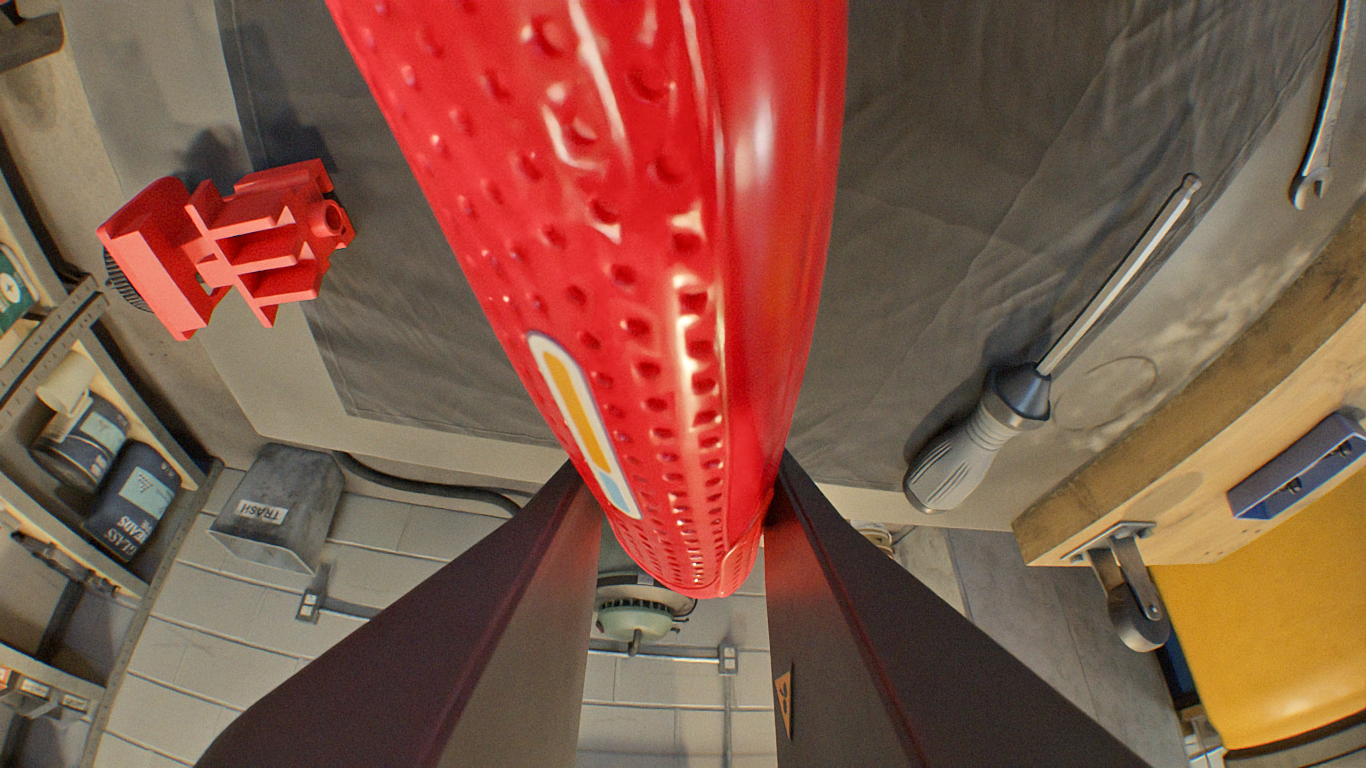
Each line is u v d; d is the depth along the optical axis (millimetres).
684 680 1543
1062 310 196
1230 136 129
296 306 195
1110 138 137
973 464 234
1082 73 123
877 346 215
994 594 1474
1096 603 1534
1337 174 129
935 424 258
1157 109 127
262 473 1343
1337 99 103
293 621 1324
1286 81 108
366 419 257
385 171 151
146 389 1223
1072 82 125
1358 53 91
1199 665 999
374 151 145
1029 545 335
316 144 140
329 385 235
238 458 1515
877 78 131
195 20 103
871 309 199
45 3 350
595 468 52
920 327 205
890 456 281
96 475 991
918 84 132
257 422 261
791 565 70
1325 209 142
